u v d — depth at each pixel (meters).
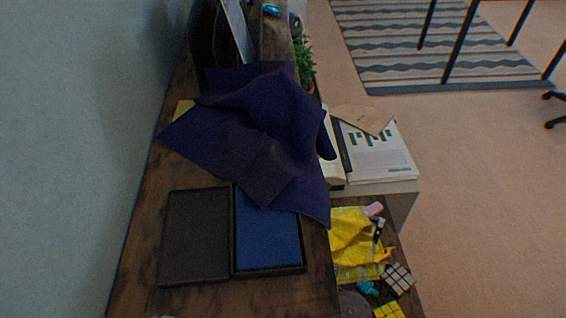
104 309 0.289
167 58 0.531
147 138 0.423
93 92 0.295
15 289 0.190
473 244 1.600
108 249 0.305
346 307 0.665
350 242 0.817
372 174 0.993
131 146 0.372
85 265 0.265
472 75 2.591
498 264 1.525
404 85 2.512
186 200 0.365
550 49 2.870
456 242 1.610
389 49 2.885
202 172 0.397
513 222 1.677
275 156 0.379
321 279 0.304
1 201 0.184
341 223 0.838
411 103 2.367
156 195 0.374
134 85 0.390
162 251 0.322
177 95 0.504
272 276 0.304
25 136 0.207
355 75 2.623
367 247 0.798
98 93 0.304
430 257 1.560
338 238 0.821
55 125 0.238
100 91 0.308
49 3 0.237
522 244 1.591
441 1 3.591
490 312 1.379
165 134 0.429
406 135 2.139
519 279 1.472
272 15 0.692
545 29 3.134
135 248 0.329
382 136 1.105
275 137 0.428
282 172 0.363
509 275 1.487
